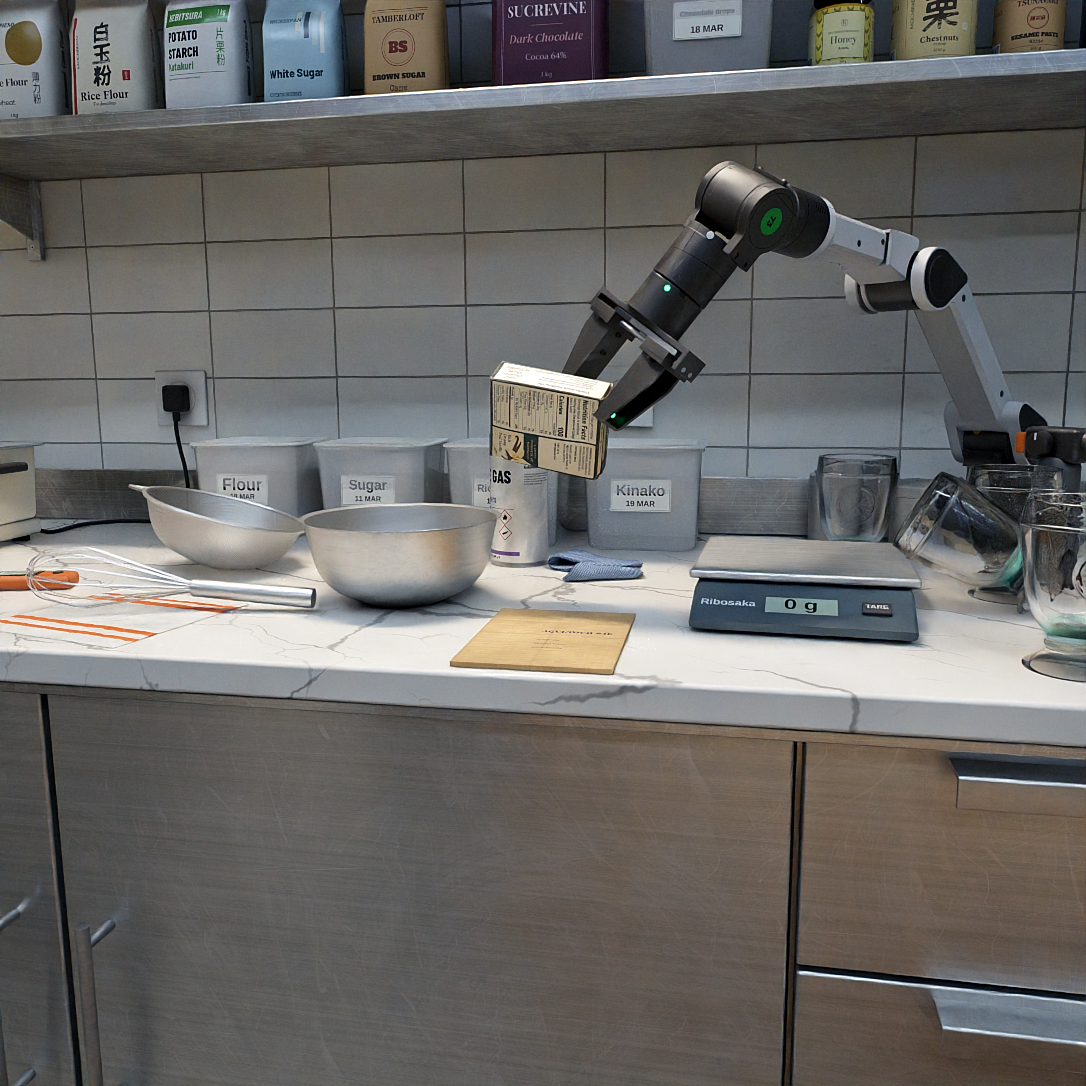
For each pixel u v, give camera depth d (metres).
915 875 0.733
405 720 0.789
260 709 0.813
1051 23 1.065
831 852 0.743
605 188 1.354
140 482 1.548
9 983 0.910
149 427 1.546
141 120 1.194
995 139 1.251
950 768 0.715
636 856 0.769
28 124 1.223
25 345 1.566
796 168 1.302
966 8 1.076
